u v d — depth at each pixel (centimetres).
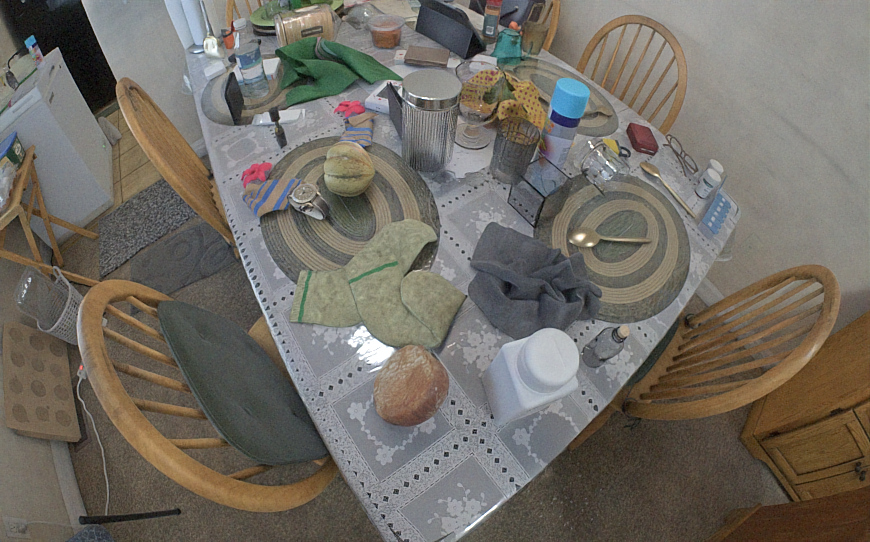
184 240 145.9
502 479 39.9
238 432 40.8
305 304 50.7
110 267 134.6
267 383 60.6
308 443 55.0
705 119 106.3
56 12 131.4
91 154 141.9
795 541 44.5
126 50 110.4
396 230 56.5
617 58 124.4
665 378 75.1
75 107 131.8
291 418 57.3
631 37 113.8
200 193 86.2
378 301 50.7
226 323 66.9
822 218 78.5
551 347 32.2
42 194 115.5
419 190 64.7
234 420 42.0
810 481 73.4
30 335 90.2
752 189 101.5
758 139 90.9
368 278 52.1
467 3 170.7
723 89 94.0
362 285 51.5
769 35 68.9
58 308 109.0
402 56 90.5
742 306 65.6
